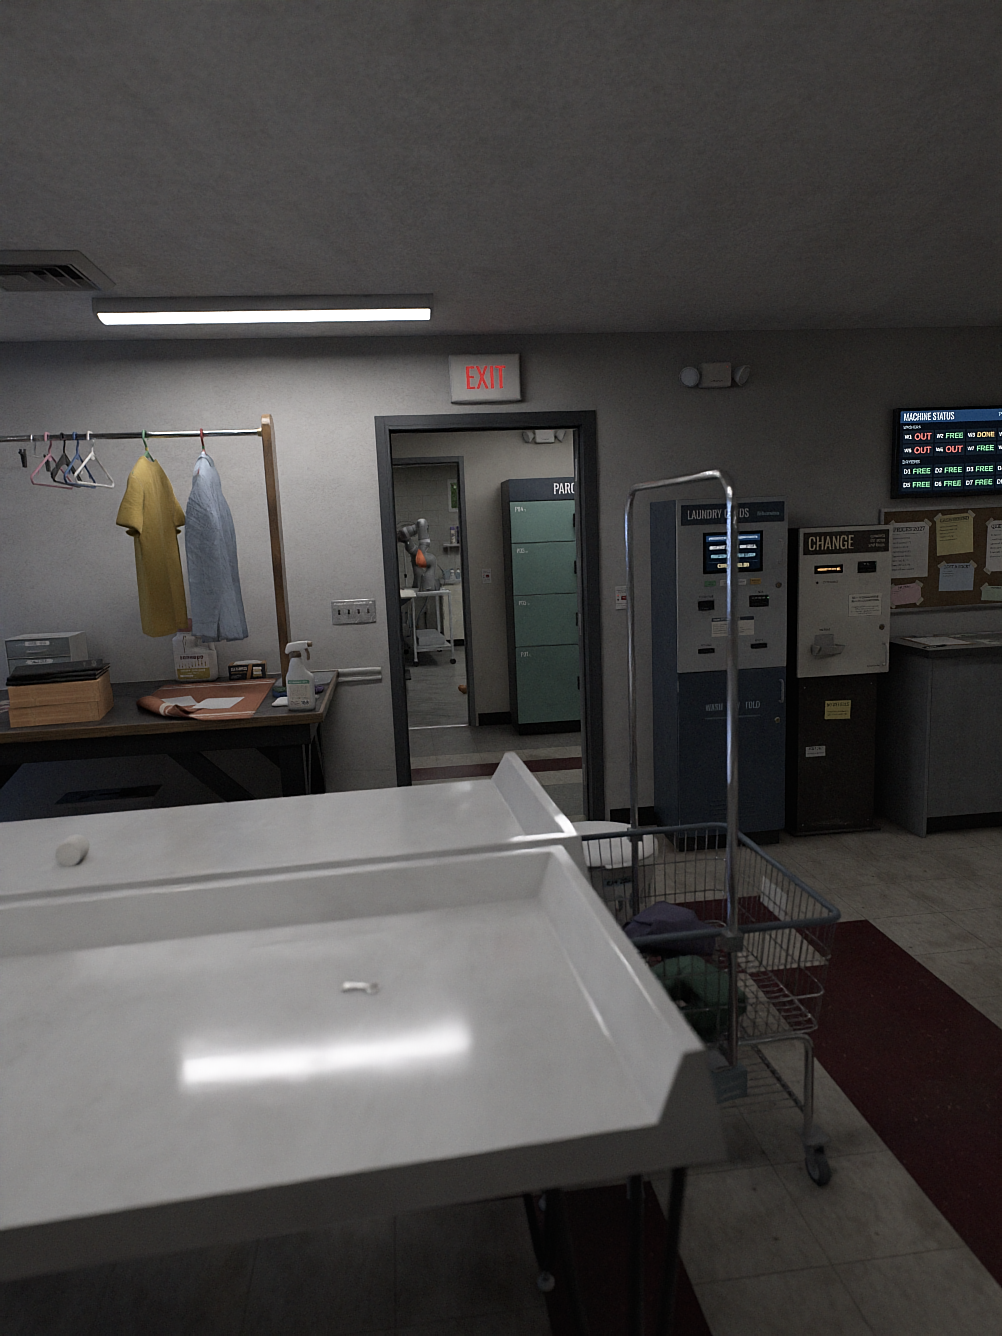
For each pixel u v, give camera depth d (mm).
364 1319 1814
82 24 1568
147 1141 1098
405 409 4208
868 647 4288
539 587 6602
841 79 1879
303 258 2936
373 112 1938
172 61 1700
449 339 4184
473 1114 1122
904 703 4422
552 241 2866
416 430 4291
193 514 3424
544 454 6938
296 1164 1046
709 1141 1105
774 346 4378
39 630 4159
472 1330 1779
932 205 2680
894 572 4616
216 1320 1826
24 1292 1915
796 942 3334
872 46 1751
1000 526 4649
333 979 1477
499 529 6984
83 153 2084
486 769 5895
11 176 2197
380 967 1511
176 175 2229
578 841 1876
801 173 2384
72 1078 1234
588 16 1606
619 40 1690
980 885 3771
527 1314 1810
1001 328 4506
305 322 3818
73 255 2771
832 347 4414
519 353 4233
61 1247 981
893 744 4543
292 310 3387
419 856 1821
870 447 4518
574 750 6296
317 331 3996
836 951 3253
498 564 7026
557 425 4326
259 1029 1336
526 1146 1064
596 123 2035
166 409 4078
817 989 2998
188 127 1973
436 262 3039
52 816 4299
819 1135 2134
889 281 3542
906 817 4466
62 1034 1346
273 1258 1976
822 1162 2103
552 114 1982
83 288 3082
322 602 4299
